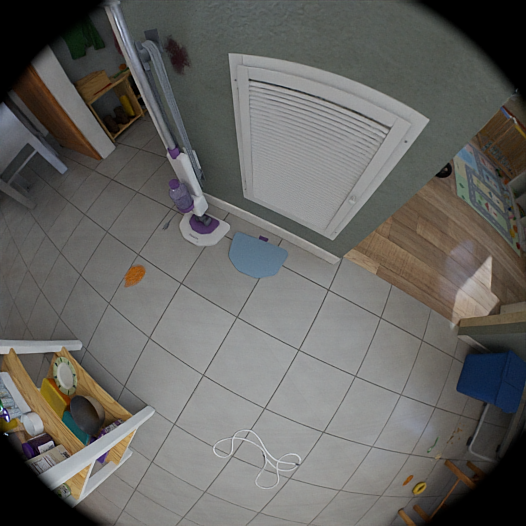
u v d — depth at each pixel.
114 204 1.098
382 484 0.617
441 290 0.961
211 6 0.184
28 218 1.089
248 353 0.870
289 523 0.551
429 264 1.009
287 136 0.450
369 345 0.881
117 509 0.493
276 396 0.811
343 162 0.470
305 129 0.406
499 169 1.342
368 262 1.005
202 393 0.807
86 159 1.252
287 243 1.027
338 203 0.584
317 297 0.949
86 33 0.509
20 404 0.302
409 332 0.894
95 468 0.594
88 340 0.847
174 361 0.847
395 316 0.920
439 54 0.127
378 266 0.999
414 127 0.264
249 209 0.952
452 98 0.174
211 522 0.543
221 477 0.664
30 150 0.847
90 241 1.020
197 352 0.864
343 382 0.828
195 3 0.178
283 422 0.772
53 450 0.262
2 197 1.206
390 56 0.178
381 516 0.518
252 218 0.998
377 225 0.583
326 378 0.835
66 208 1.101
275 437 0.747
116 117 1.242
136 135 1.307
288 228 0.928
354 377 0.836
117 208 1.088
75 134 0.918
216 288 0.955
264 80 0.322
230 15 0.200
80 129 0.898
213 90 0.404
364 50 0.191
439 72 0.153
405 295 0.953
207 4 0.180
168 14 0.204
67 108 0.709
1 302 0.856
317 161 0.477
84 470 0.289
